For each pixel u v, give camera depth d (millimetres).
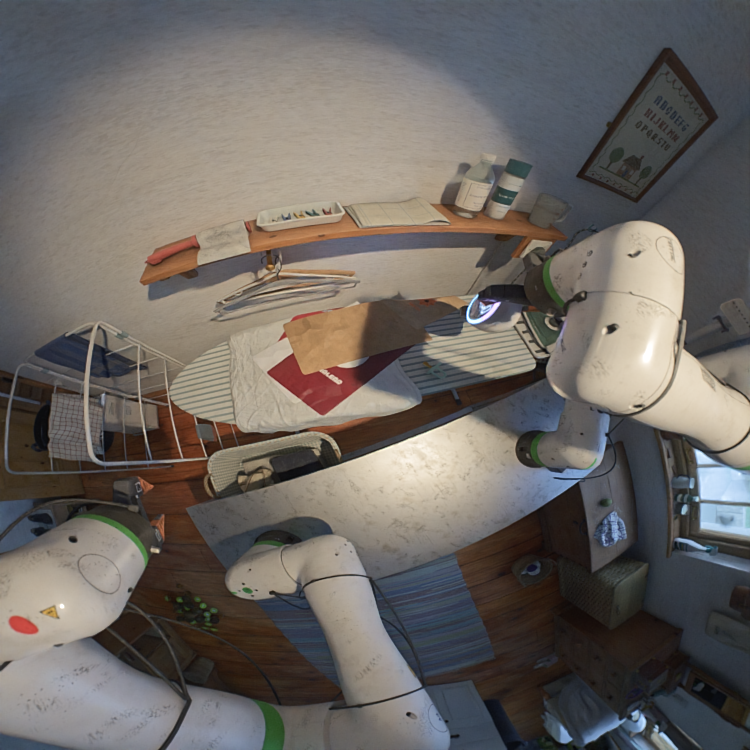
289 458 766
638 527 782
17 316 301
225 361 637
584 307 149
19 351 414
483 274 872
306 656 713
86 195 162
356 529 576
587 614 638
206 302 692
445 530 579
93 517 124
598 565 677
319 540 403
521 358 677
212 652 608
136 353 823
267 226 383
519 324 743
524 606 933
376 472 639
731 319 232
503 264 829
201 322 791
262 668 582
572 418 503
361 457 653
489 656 684
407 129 236
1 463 485
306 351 648
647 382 116
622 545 711
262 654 680
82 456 634
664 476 683
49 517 600
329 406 598
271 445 810
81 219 207
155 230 350
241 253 376
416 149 297
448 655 729
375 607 250
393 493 619
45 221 149
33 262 212
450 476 640
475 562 1122
